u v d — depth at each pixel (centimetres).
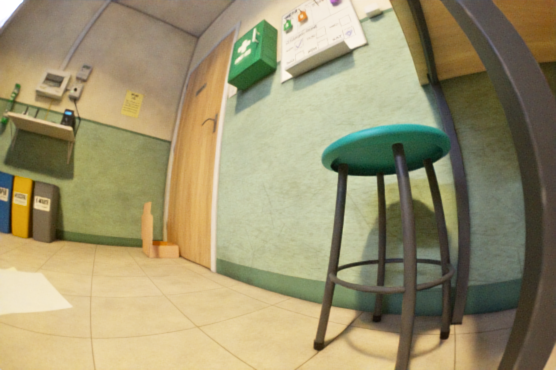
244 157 111.0
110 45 150.7
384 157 47.0
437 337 30.3
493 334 20.2
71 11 94.9
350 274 62.7
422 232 50.3
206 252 124.5
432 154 42.7
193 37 243.3
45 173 101.1
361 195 65.5
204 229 129.7
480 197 39.8
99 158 148.5
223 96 140.3
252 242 96.3
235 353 34.7
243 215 103.8
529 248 5.2
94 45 134.3
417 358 25.5
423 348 28.2
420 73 49.2
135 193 175.4
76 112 128.0
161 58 205.5
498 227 34.5
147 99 192.4
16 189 61.3
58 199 110.7
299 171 84.5
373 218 61.4
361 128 68.9
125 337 29.6
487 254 35.3
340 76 77.8
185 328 42.7
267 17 127.8
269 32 106.8
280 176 91.0
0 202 45.3
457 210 40.6
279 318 55.5
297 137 88.2
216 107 147.6
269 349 37.5
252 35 108.7
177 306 56.4
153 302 55.0
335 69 79.9
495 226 35.2
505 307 26.1
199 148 154.5
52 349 11.1
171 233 172.8
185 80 231.9
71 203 121.4
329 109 79.2
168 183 192.9
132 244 164.0
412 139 29.7
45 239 79.6
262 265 89.6
